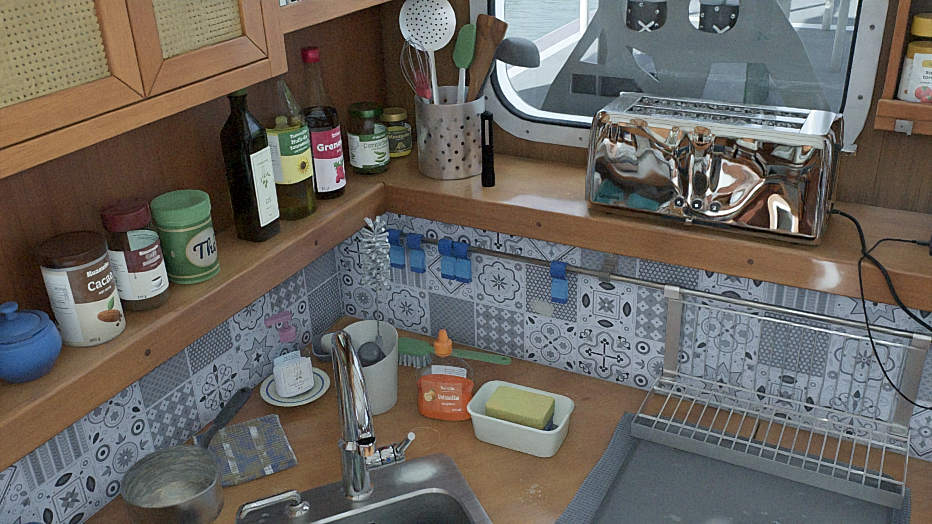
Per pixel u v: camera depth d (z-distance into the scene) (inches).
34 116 34.20
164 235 50.43
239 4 43.38
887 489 52.35
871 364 54.04
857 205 59.00
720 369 59.21
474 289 66.39
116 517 52.72
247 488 54.69
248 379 64.04
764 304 54.36
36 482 48.80
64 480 50.54
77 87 35.74
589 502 52.36
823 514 50.67
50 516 50.10
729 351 58.32
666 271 58.05
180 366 57.42
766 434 54.78
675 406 60.94
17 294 45.60
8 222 44.38
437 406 59.75
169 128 52.88
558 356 65.27
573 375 64.82
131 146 50.54
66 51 35.32
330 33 65.38
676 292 56.64
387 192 64.46
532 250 62.41
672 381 60.78
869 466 54.63
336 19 65.73
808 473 51.44
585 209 59.92
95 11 36.15
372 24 70.07
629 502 52.13
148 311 48.87
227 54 43.04
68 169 47.01
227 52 43.01
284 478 55.43
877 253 52.40
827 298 53.61
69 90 35.42
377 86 72.33
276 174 57.88
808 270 51.84
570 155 68.02
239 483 54.93
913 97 52.30
